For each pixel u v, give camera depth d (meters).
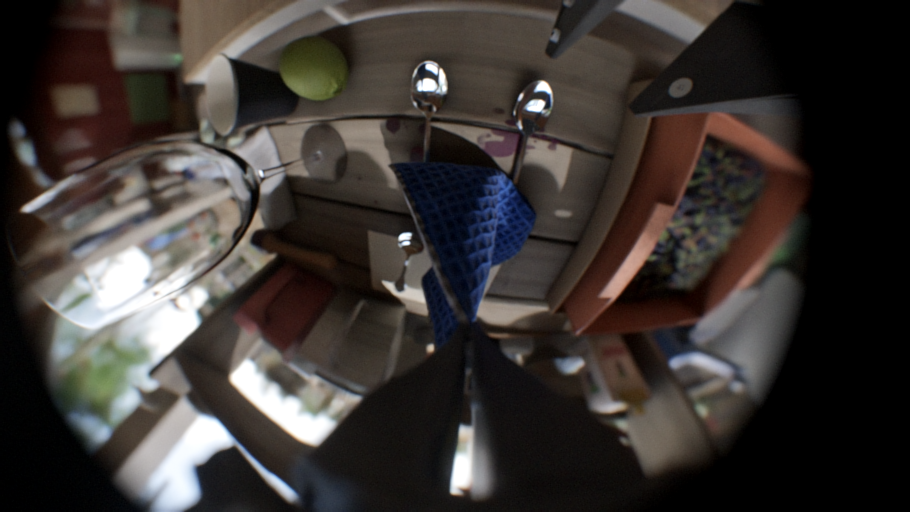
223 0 0.097
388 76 0.146
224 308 0.201
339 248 0.264
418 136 0.164
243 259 2.331
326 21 0.697
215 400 0.084
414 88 0.138
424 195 0.118
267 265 0.314
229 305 0.211
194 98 1.281
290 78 0.110
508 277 0.203
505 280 0.206
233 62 0.089
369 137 0.177
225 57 0.082
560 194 0.145
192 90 1.238
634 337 0.163
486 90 0.130
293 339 0.203
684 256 0.083
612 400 0.102
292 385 4.496
